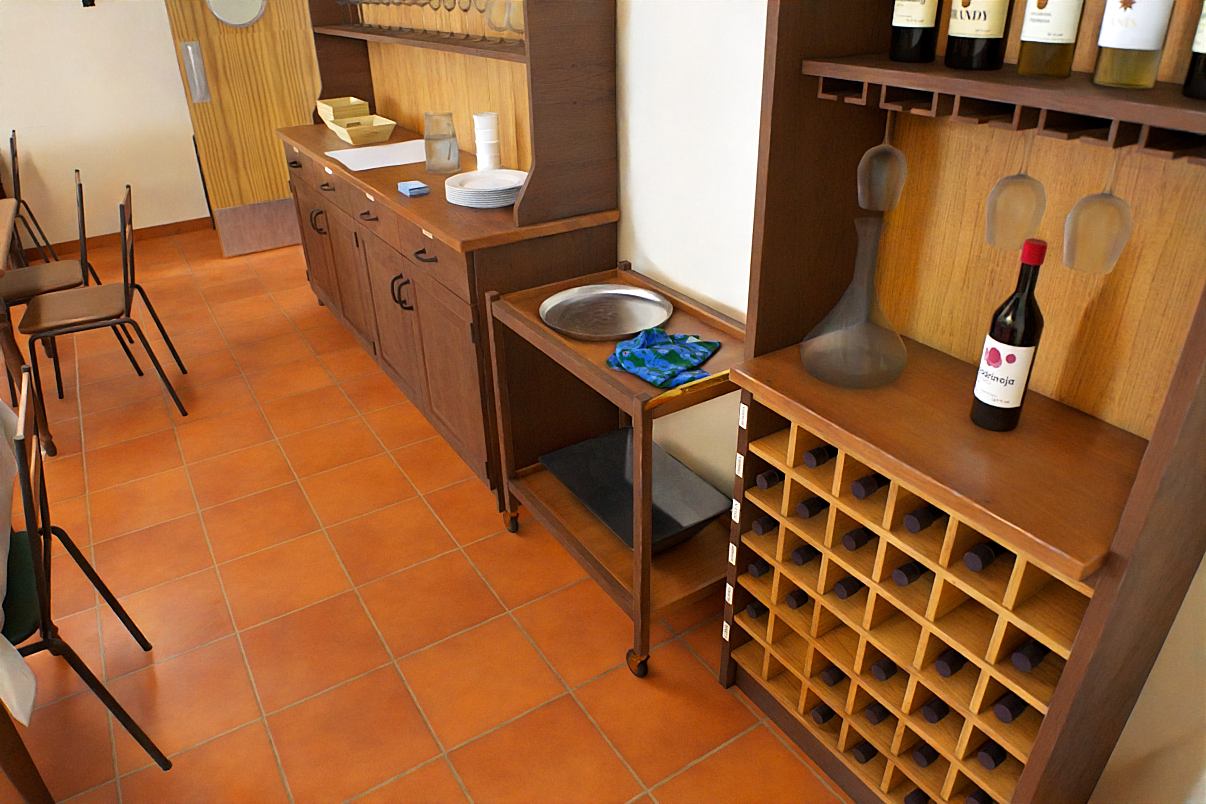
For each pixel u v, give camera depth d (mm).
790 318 1501
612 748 1780
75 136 4887
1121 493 1087
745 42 1738
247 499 2650
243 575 2312
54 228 5024
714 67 1845
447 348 2489
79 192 3119
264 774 1724
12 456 1770
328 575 2310
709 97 1889
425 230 2296
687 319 2007
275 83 4665
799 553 1556
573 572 2310
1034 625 1127
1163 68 1049
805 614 1641
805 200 1398
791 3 1209
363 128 3272
